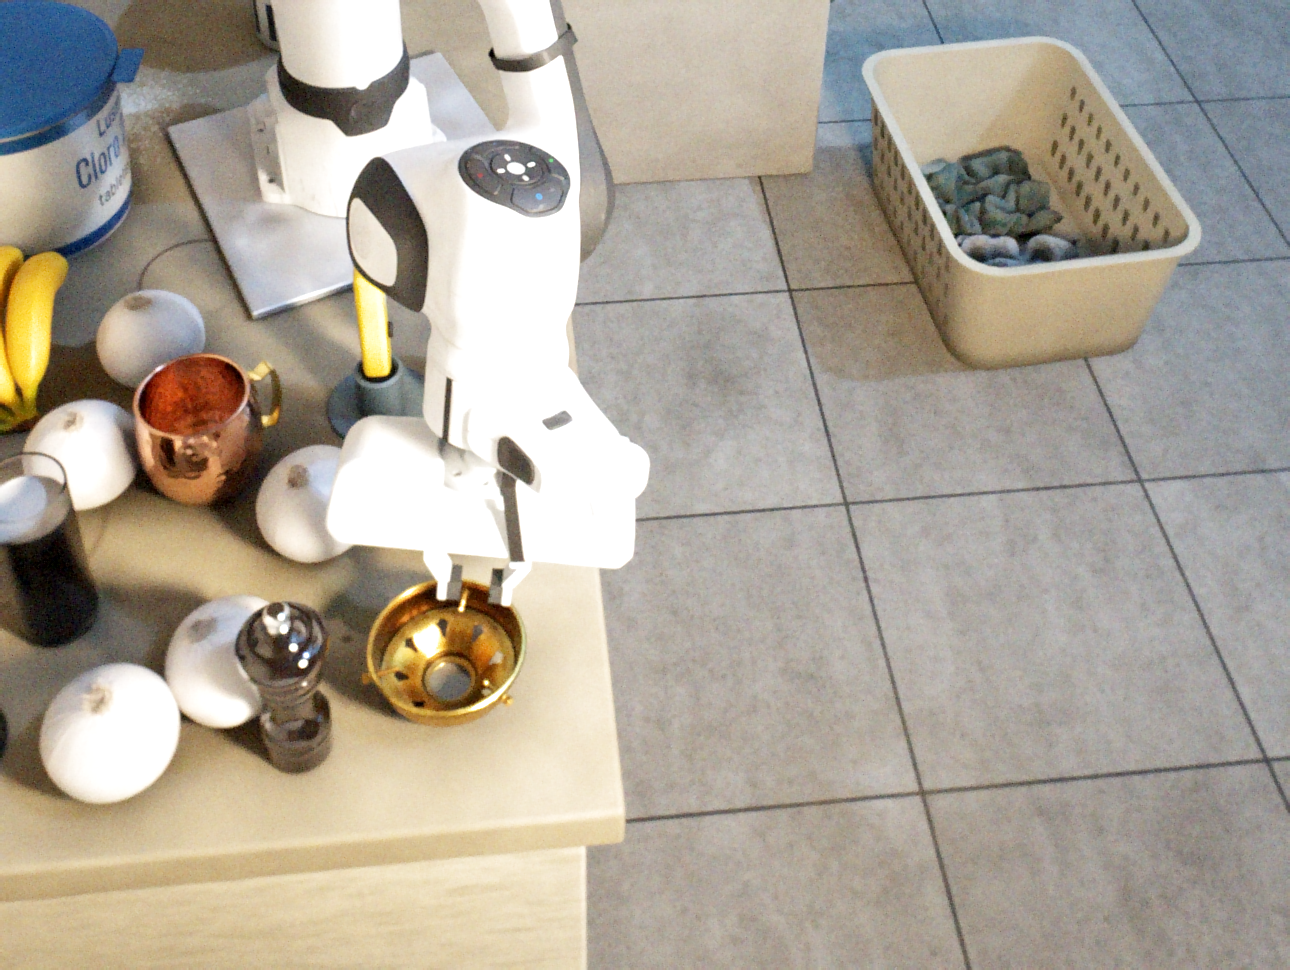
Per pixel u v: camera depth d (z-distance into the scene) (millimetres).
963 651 2195
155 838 1050
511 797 1076
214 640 1082
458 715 1076
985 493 2411
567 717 1123
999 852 1971
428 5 1831
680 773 2048
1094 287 2509
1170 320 2708
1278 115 3166
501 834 1067
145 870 1047
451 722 1087
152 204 1550
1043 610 2249
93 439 1227
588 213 1075
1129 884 1941
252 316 1426
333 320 1429
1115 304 2548
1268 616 2246
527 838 1073
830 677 2160
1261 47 3352
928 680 2159
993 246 2749
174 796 1073
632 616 2232
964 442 2490
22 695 1131
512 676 1097
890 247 2845
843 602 2255
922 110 2954
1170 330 2690
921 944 1881
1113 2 3481
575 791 1080
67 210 1452
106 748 1032
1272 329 2694
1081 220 2869
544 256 952
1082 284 2499
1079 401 2561
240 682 1076
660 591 2266
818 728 2100
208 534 1243
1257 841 1986
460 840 1066
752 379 2589
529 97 1087
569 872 1143
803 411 2536
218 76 1717
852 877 1944
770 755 2069
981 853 1970
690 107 2882
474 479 1028
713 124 2910
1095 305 2541
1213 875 1951
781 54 2834
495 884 1142
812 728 2100
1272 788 2042
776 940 1883
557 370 998
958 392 2572
